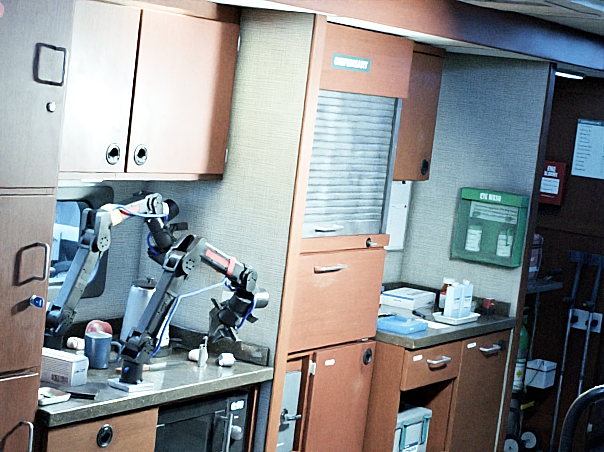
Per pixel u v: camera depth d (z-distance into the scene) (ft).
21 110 10.199
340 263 15.483
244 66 13.802
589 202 22.736
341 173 15.372
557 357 23.155
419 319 17.719
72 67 11.720
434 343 16.744
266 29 13.634
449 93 19.346
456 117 19.297
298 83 13.440
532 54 17.080
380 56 15.486
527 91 18.671
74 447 11.366
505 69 18.844
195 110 13.307
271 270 13.701
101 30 11.956
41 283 10.700
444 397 17.749
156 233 13.727
